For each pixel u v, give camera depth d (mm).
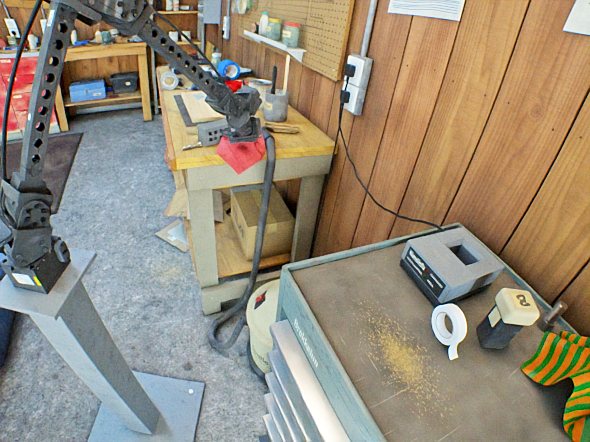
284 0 1323
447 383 393
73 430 955
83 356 615
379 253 601
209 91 715
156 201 2226
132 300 1519
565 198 488
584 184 451
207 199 1128
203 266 1321
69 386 1089
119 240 1850
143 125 3333
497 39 543
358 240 1175
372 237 1089
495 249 652
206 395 1204
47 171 2354
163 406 1118
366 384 385
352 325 460
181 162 956
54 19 355
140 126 3304
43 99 394
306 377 466
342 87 1093
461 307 511
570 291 496
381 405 363
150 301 1536
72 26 381
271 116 1277
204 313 1517
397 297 515
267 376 658
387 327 464
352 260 576
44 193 457
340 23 980
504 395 379
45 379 1080
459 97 668
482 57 587
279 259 1589
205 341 1410
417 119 804
